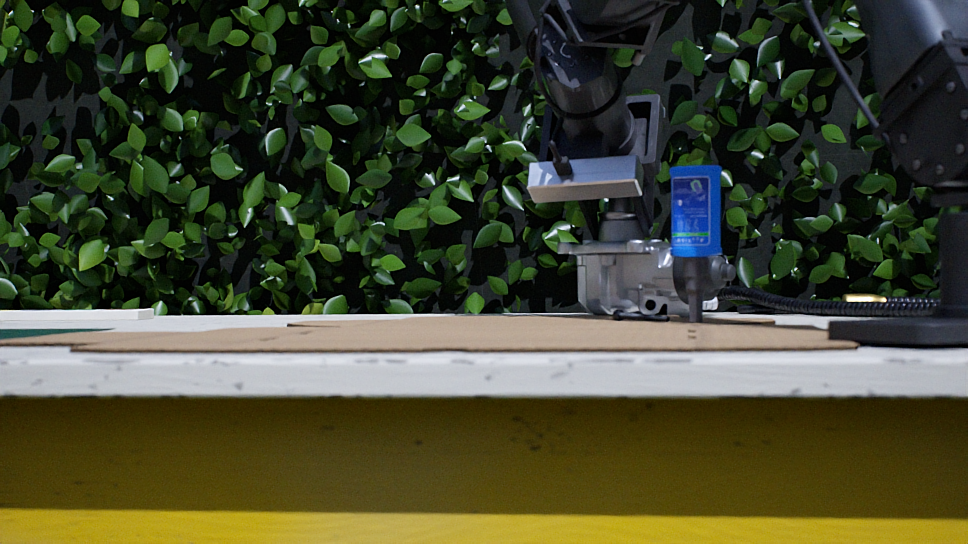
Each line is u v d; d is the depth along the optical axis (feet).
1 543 2.573
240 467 2.519
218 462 2.524
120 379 2.410
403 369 2.350
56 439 2.561
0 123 5.252
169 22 5.260
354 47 5.108
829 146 4.967
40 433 2.564
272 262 5.160
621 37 3.907
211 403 2.526
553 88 3.957
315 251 5.027
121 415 2.546
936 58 2.684
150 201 5.179
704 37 5.021
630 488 2.435
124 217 5.083
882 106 2.811
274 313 5.032
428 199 5.140
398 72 5.154
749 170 5.000
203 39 5.072
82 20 5.062
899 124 2.770
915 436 2.377
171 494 2.534
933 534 2.373
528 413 2.457
